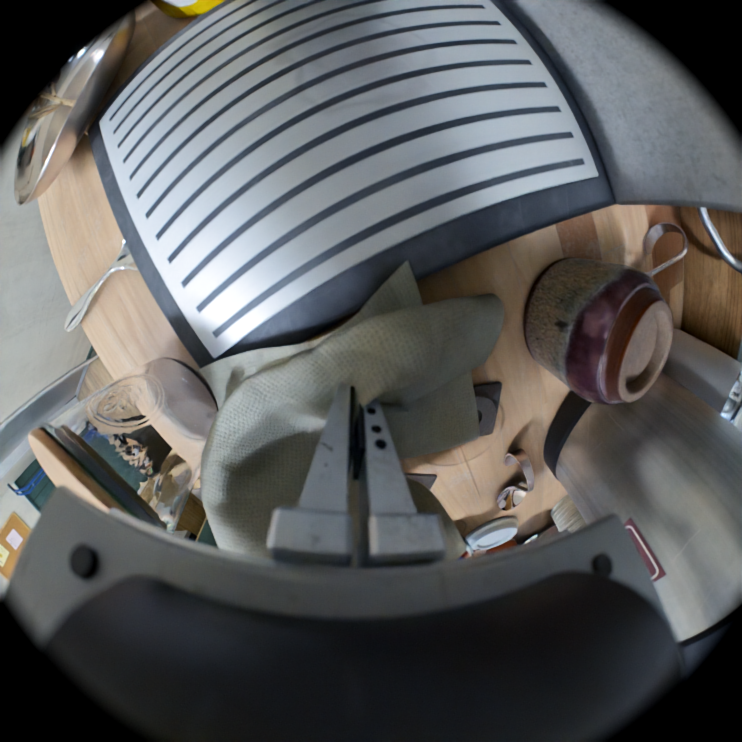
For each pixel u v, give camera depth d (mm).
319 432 125
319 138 68
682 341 122
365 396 89
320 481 57
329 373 96
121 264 101
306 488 54
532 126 61
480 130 66
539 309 122
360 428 78
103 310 120
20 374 311
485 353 143
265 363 105
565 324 100
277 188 78
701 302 99
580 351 93
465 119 63
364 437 75
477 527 270
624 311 72
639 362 85
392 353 90
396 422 128
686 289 116
